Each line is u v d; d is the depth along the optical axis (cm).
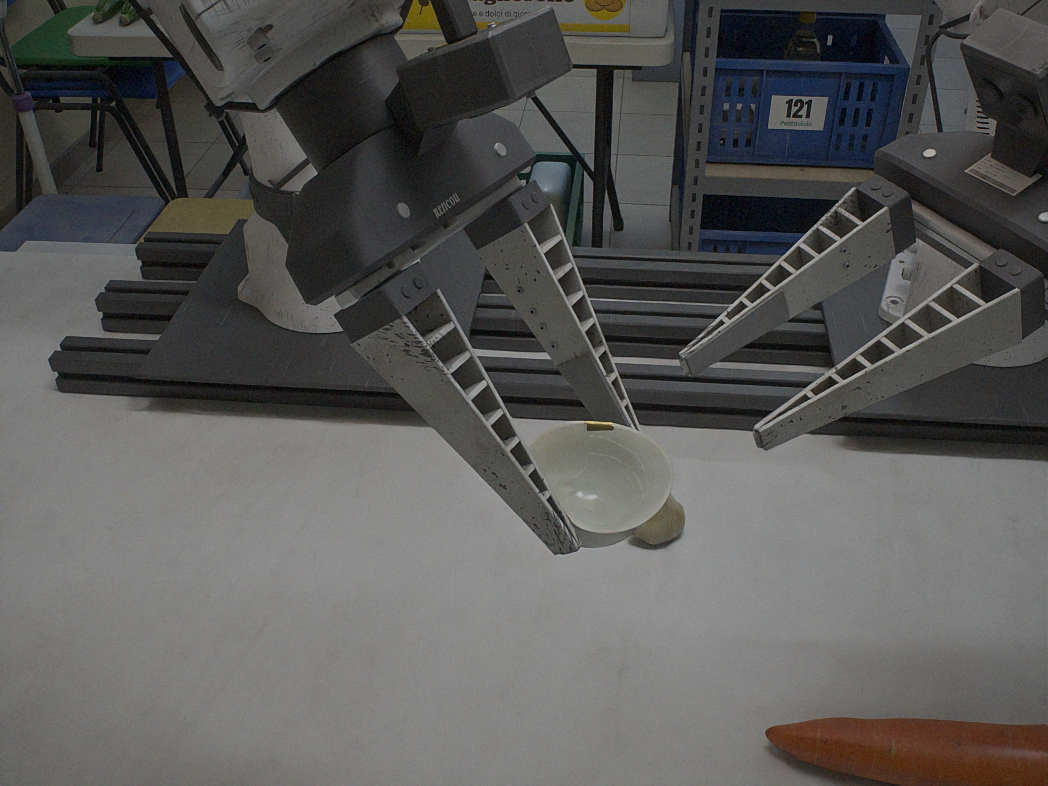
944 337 39.7
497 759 67.3
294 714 70.2
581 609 77.2
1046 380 90.9
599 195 226.9
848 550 81.5
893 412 87.7
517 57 32.9
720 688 71.4
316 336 97.9
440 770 66.7
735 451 91.1
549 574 80.0
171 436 93.8
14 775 66.5
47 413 96.7
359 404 96.1
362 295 35.4
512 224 41.5
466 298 102.7
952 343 40.0
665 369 94.0
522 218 41.3
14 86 234.8
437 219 36.7
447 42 33.8
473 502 86.5
